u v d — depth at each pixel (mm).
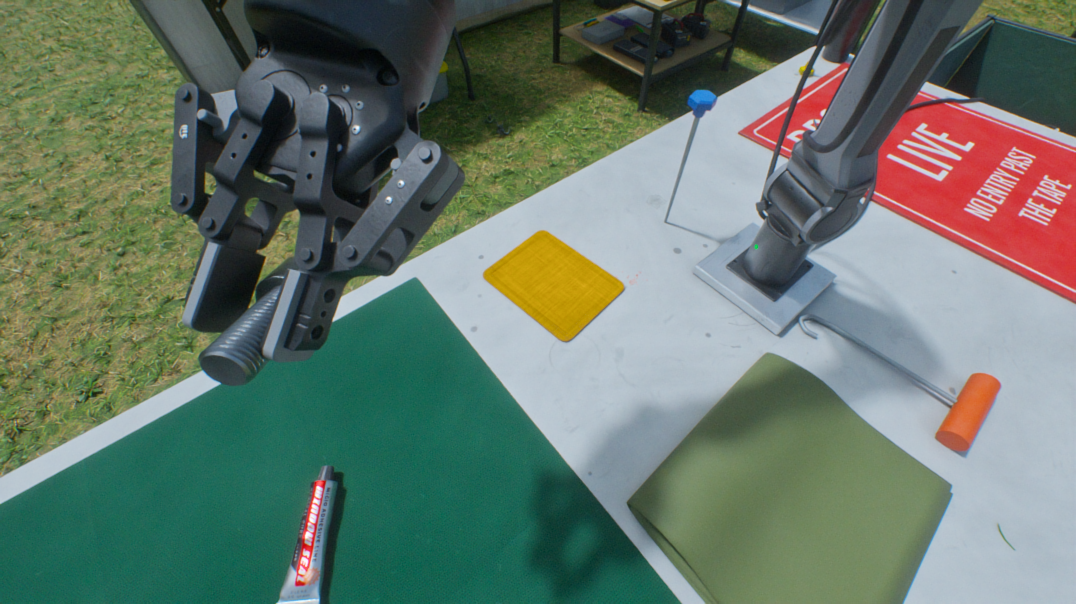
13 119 2147
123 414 464
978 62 1702
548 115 2175
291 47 172
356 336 523
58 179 1861
